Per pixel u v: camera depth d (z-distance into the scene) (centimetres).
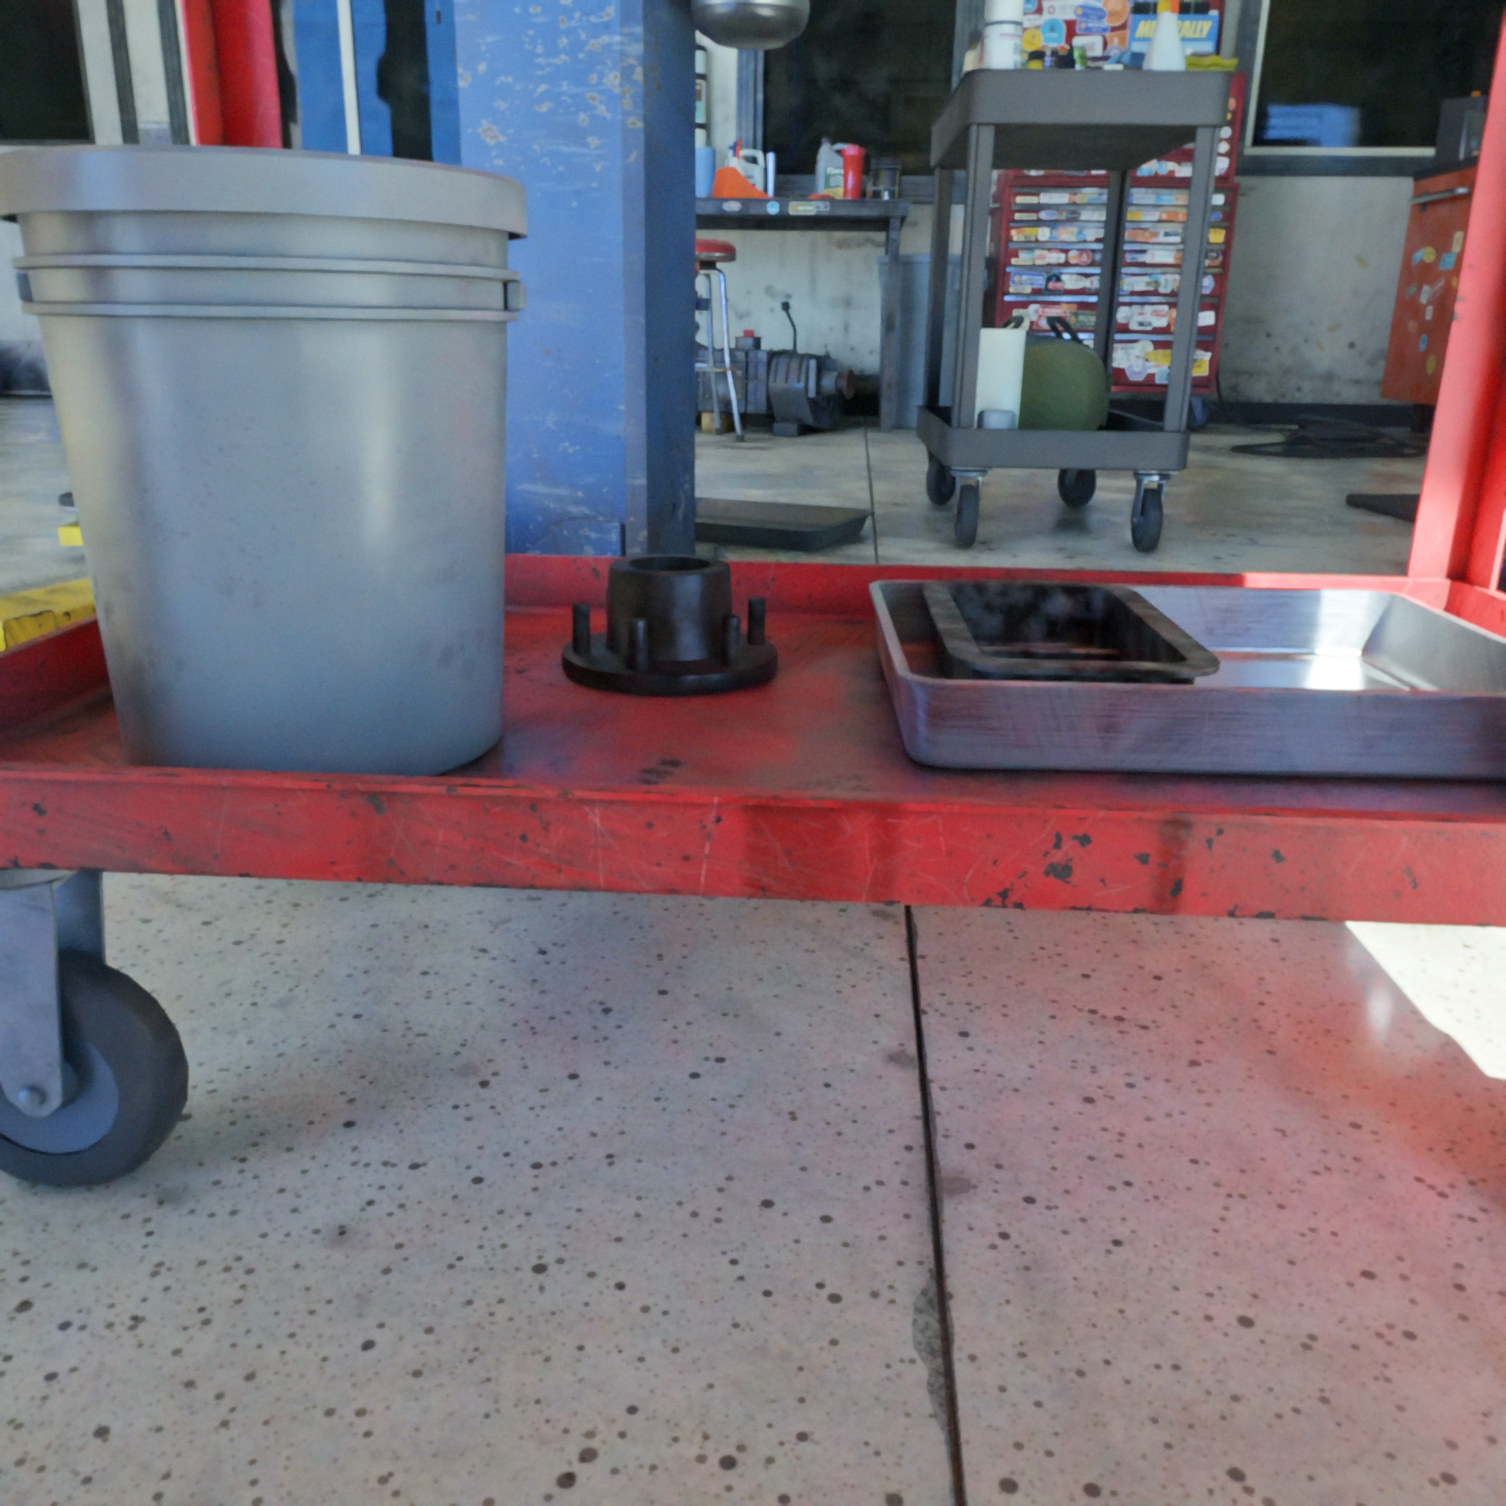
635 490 197.6
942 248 304.4
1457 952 93.3
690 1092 74.9
